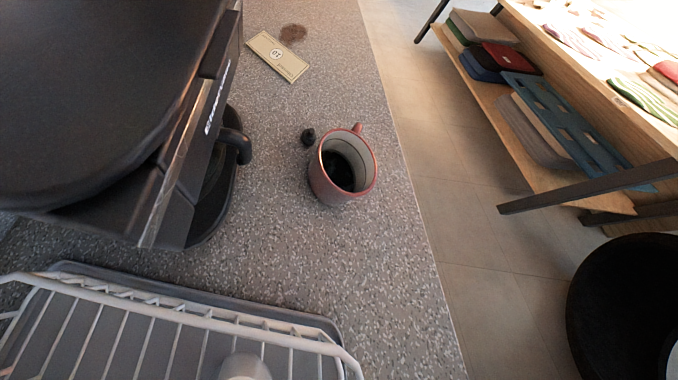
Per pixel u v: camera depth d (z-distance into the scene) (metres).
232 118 0.377
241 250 0.279
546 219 0.984
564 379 0.661
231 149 0.339
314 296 0.252
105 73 0.112
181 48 0.129
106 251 0.267
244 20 0.633
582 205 0.841
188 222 0.149
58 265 0.250
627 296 0.749
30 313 0.223
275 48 0.552
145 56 0.123
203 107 0.152
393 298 0.255
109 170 0.081
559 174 0.926
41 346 0.209
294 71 0.502
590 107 1.056
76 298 0.223
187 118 0.124
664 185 0.815
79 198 0.078
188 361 0.211
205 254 0.273
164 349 0.215
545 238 0.931
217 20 0.154
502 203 0.990
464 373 0.217
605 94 0.666
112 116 0.096
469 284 0.816
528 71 1.207
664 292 0.709
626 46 0.797
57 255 0.260
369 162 0.302
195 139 0.143
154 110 0.100
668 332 0.670
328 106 0.448
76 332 0.217
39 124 0.090
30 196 0.073
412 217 0.316
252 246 0.283
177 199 0.123
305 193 0.332
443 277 0.828
